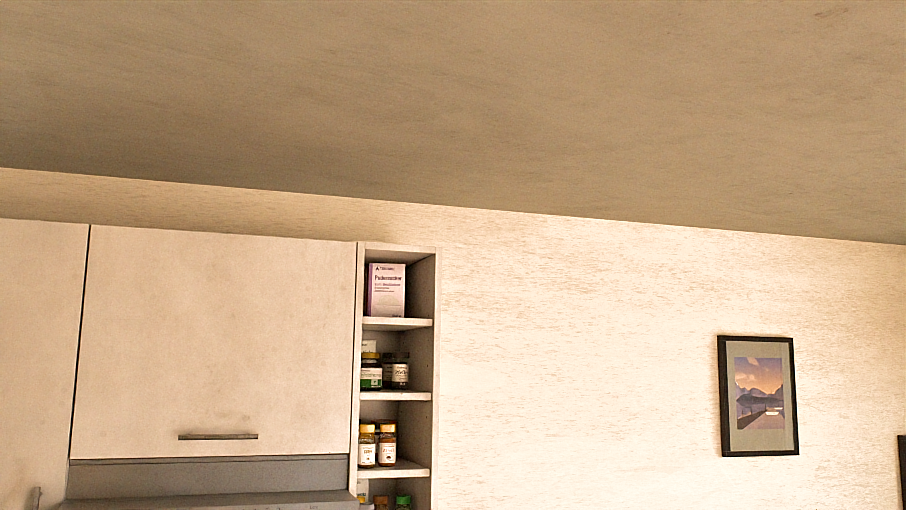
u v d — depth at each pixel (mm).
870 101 1401
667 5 1047
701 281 2611
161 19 1112
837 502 2658
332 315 1828
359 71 1296
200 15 1098
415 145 1720
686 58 1222
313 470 1781
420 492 1925
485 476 2264
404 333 2172
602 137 1641
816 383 2704
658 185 2055
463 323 2312
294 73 1309
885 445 2763
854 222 2512
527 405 2340
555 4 1049
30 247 1641
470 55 1223
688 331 2565
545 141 1676
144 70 1306
